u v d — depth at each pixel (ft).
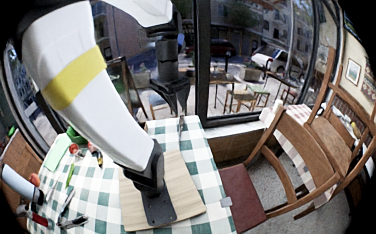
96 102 0.243
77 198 0.642
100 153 1.085
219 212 0.676
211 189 0.841
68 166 0.922
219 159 3.513
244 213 1.241
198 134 1.358
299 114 1.567
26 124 1.318
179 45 0.849
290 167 2.924
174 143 1.268
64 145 1.167
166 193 0.771
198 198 0.757
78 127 0.221
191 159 1.095
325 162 0.471
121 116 0.356
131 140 0.420
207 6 1.050
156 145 0.604
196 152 1.158
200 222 0.628
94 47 0.180
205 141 1.267
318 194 0.414
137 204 0.709
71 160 1.006
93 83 0.220
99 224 0.516
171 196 0.778
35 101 1.892
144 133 0.506
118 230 0.524
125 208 0.667
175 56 0.788
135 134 0.444
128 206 0.685
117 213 0.645
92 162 1.033
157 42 0.687
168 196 0.751
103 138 0.282
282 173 1.147
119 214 0.642
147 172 0.516
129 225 0.557
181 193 0.797
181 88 0.938
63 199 0.557
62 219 0.364
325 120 1.106
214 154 3.251
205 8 1.074
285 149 1.264
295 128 0.984
